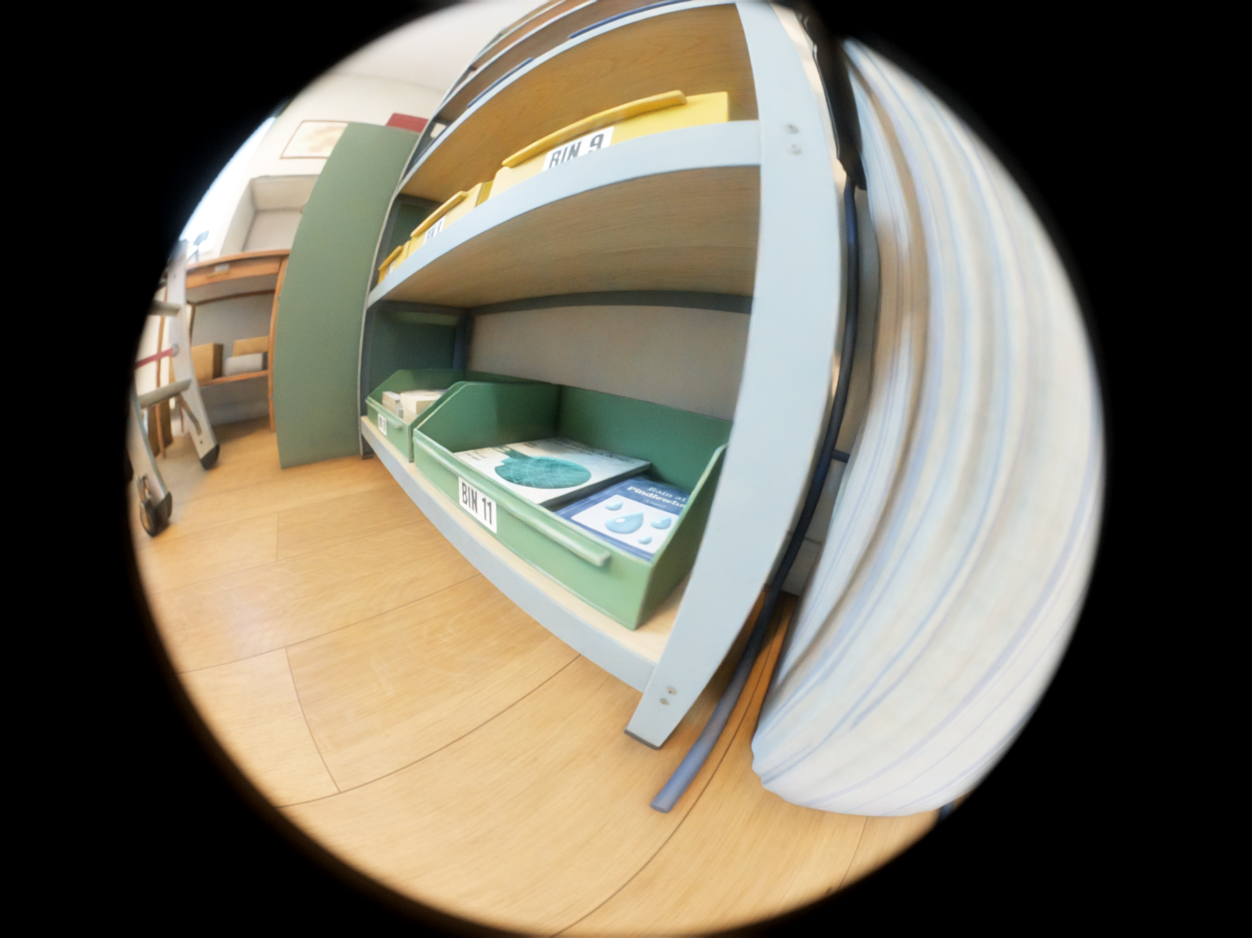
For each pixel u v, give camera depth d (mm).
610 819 116
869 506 160
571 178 149
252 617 145
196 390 229
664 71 161
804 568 419
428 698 193
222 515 238
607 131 140
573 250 332
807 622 209
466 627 297
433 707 186
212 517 212
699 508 232
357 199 394
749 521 125
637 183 165
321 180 263
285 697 98
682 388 517
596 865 69
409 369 766
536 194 169
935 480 85
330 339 529
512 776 143
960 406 70
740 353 448
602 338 594
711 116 98
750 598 129
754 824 97
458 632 287
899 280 131
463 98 324
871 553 128
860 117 80
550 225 256
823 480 361
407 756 125
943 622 60
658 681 171
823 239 83
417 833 55
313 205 295
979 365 53
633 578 194
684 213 202
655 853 81
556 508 358
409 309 676
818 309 93
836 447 384
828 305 90
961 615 54
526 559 263
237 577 171
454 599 335
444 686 213
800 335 100
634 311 543
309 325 461
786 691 158
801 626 221
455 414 444
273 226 466
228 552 190
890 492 132
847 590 143
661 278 409
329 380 565
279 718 72
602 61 147
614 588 205
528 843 82
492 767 146
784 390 109
